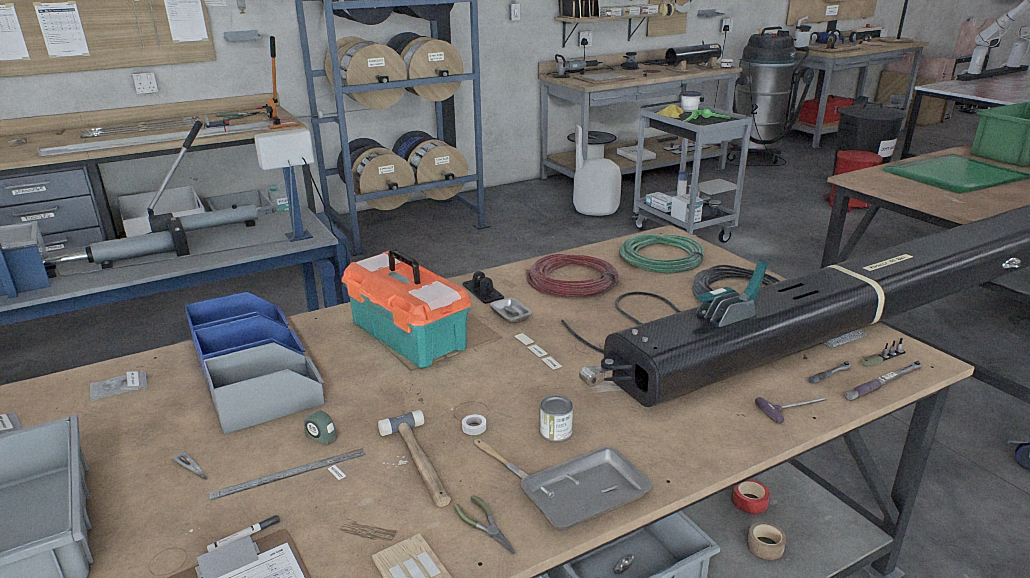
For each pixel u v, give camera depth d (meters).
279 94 5.123
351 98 4.875
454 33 5.583
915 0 8.048
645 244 2.697
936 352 2.004
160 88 4.748
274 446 1.667
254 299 2.127
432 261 4.856
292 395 1.758
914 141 7.405
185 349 2.062
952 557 2.541
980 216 2.930
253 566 1.347
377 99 4.777
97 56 4.499
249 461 1.621
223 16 4.767
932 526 2.671
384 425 1.679
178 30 4.656
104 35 4.476
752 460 1.605
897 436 3.140
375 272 2.055
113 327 4.086
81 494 1.376
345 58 4.704
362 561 1.360
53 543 1.259
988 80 6.220
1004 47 9.211
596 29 6.189
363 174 4.928
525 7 5.790
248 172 5.223
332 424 1.663
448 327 1.962
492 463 1.605
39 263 2.780
